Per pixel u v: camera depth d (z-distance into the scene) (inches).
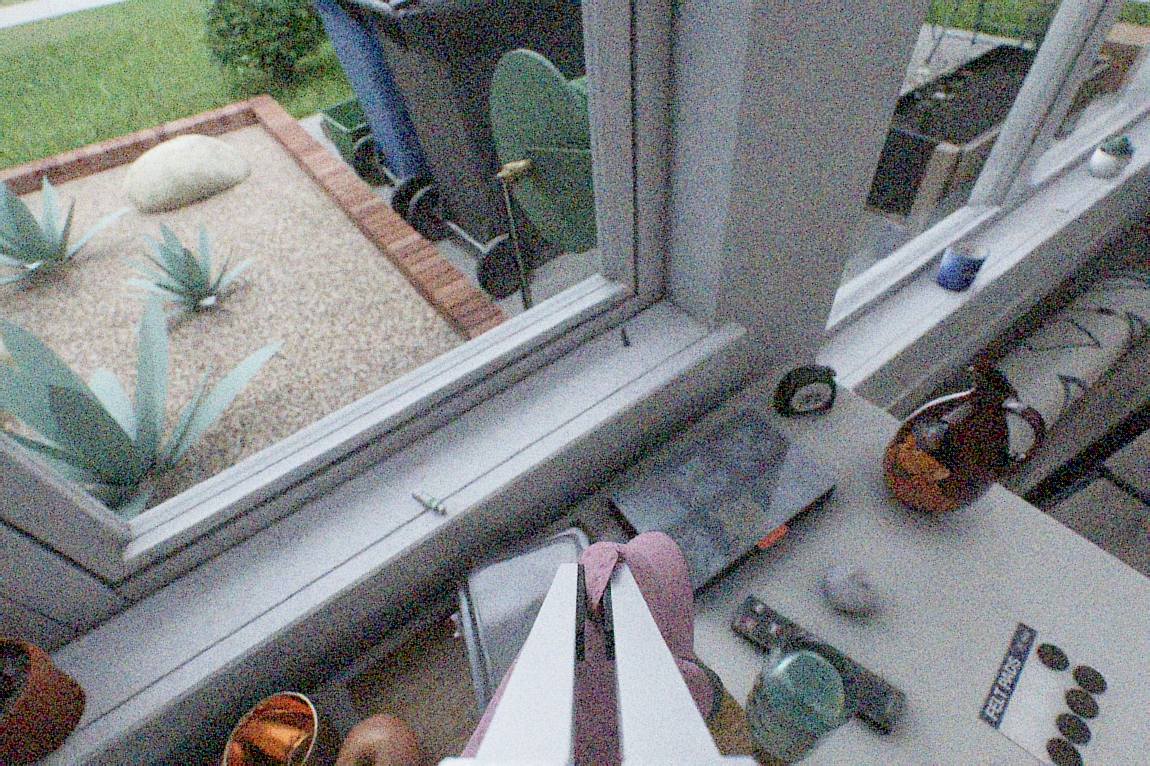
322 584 21.76
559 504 30.19
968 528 26.32
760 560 26.15
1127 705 21.24
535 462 24.77
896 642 23.29
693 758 3.33
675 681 4.24
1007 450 23.14
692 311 30.20
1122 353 67.93
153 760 21.39
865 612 23.48
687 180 25.53
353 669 24.45
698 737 3.66
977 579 24.73
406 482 24.65
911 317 51.42
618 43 21.18
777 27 20.16
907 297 53.29
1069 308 71.64
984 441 22.56
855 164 28.79
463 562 27.70
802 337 37.18
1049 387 61.95
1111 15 47.27
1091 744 20.50
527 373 28.38
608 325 30.13
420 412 25.97
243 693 22.34
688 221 26.87
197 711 21.32
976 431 22.54
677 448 30.83
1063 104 52.36
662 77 23.01
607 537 27.62
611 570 5.93
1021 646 22.79
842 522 27.06
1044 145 55.68
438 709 23.01
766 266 29.19
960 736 20.99
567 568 6.30
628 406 26.59
